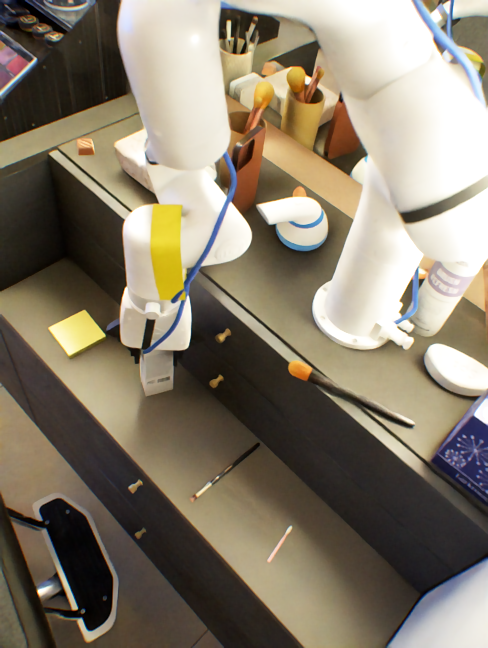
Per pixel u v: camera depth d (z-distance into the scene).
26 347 1.047
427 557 0.761
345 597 0.817
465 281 0.709
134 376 0.997
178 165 0.556
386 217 0.631
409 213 0.490
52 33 0.927
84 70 0.978
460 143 0.436
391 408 0.722
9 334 1.098
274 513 0.879
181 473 0.899
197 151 0.541
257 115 0.878
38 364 1.051
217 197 0.682
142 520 1.134
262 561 0.832
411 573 0.817
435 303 0.748
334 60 0.460
